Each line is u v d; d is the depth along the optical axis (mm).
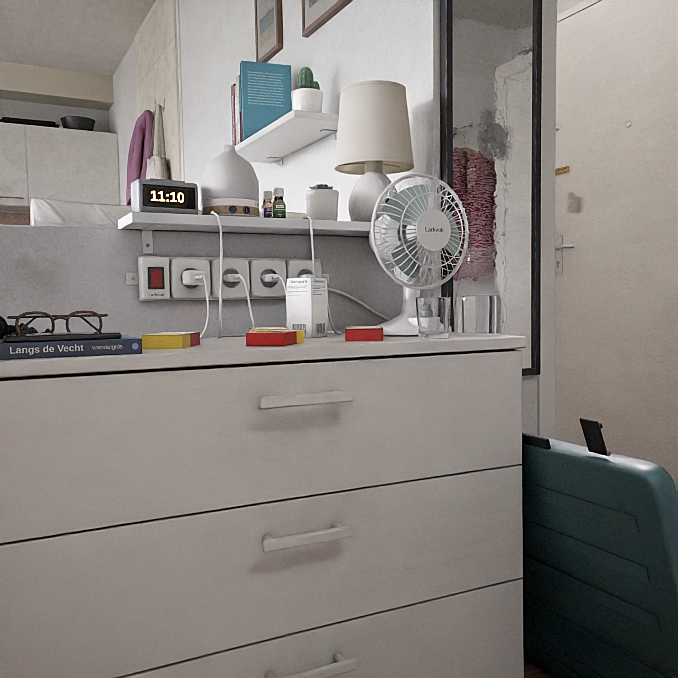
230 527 1087
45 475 965
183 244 1458
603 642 1397
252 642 1112
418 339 1275
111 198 5061
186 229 1440
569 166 3396
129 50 4587
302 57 2248
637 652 1262
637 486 1131
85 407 984
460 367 1270
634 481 1133
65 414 973
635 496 1142
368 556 1200
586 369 3349
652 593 1181
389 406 1206
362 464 1187
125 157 4865
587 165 3298
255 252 1529
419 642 1254
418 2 1665
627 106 3090
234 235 1506
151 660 1042
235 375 1080
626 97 3093
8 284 1316
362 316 1654
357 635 1197
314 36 2165
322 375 1146
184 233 1458
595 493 1222
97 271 1385
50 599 975
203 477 1064
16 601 956
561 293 3472
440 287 1658
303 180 2279
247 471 1095
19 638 960
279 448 1118
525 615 1598
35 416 956
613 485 1177
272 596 1124
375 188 1557
